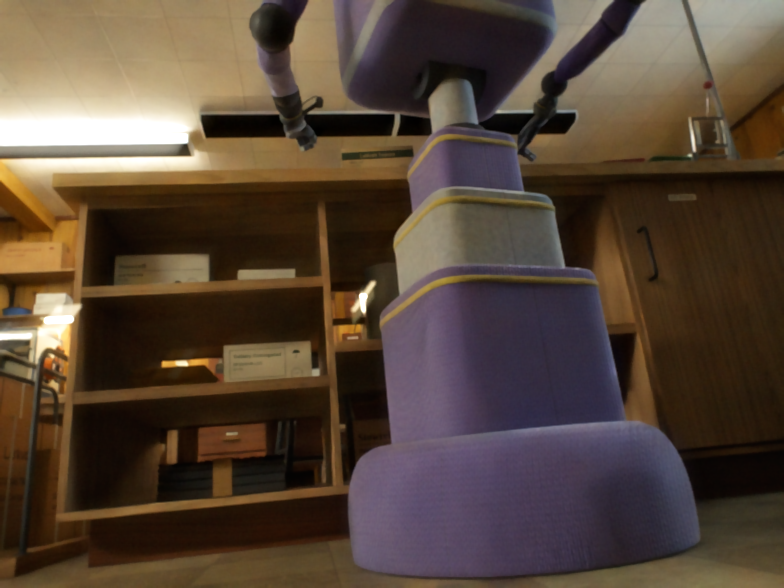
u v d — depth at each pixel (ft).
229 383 4.371
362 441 4.686
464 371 2.899
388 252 6.566
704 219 5.279
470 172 3.606
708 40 10.736
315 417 6.902
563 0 9.459
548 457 2.523
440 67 4.012
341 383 6.333
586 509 2.424
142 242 5.694
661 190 5.325
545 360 3.035
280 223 5.559
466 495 2.516
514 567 2.385
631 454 2.611
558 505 2.426
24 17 8.808
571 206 5.798
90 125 11.509
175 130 11.923
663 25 10.240
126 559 4.089
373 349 4.588
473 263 3.241
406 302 3.392
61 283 14.563
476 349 2.932
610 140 13.902
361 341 4.597
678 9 9.895
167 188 4.718
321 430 12.745
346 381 6.227
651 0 9.637
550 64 10.983
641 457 2.627
